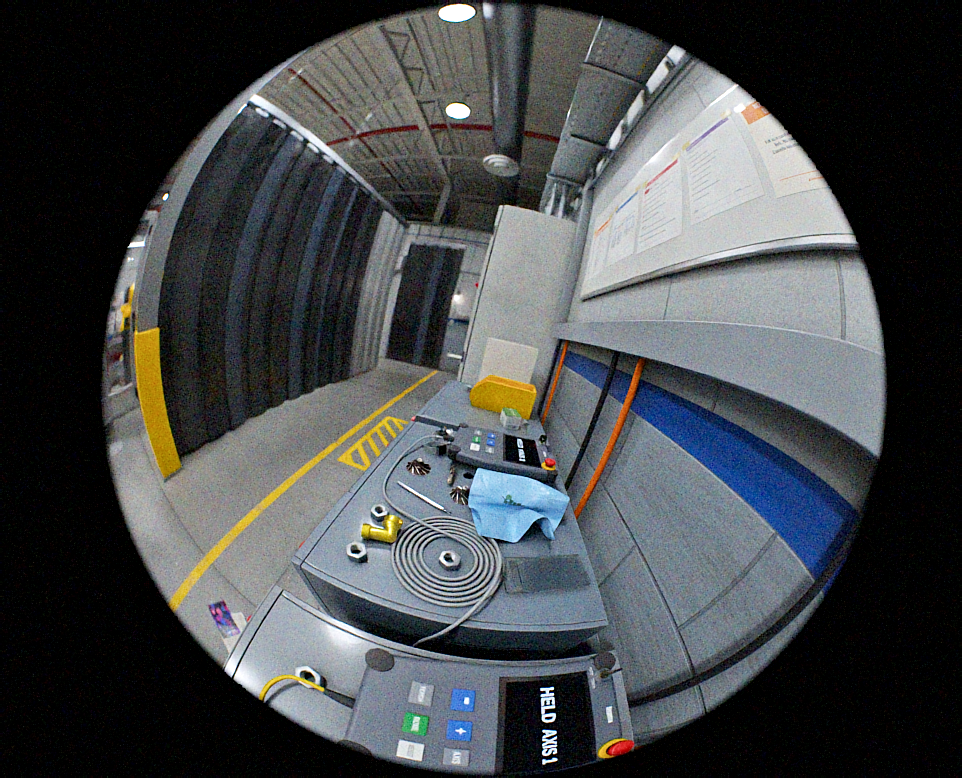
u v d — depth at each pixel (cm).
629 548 35.1
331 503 128.7
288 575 65.7
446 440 69.3
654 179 40.6
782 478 11.4
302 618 13.0
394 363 541.1
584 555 37.2
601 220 86.1
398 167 469.2
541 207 184.9
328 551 25.5
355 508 36.3
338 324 297.4
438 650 26.3
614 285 68.6
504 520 43.1
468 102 221.2
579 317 105.9
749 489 16.0
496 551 36.1
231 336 122.6
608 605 31.5
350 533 30.7
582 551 38.3
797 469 9.5
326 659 9.2
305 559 22.0
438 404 98.3
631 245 57.6
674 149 27.3
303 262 188.0
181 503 43.7
